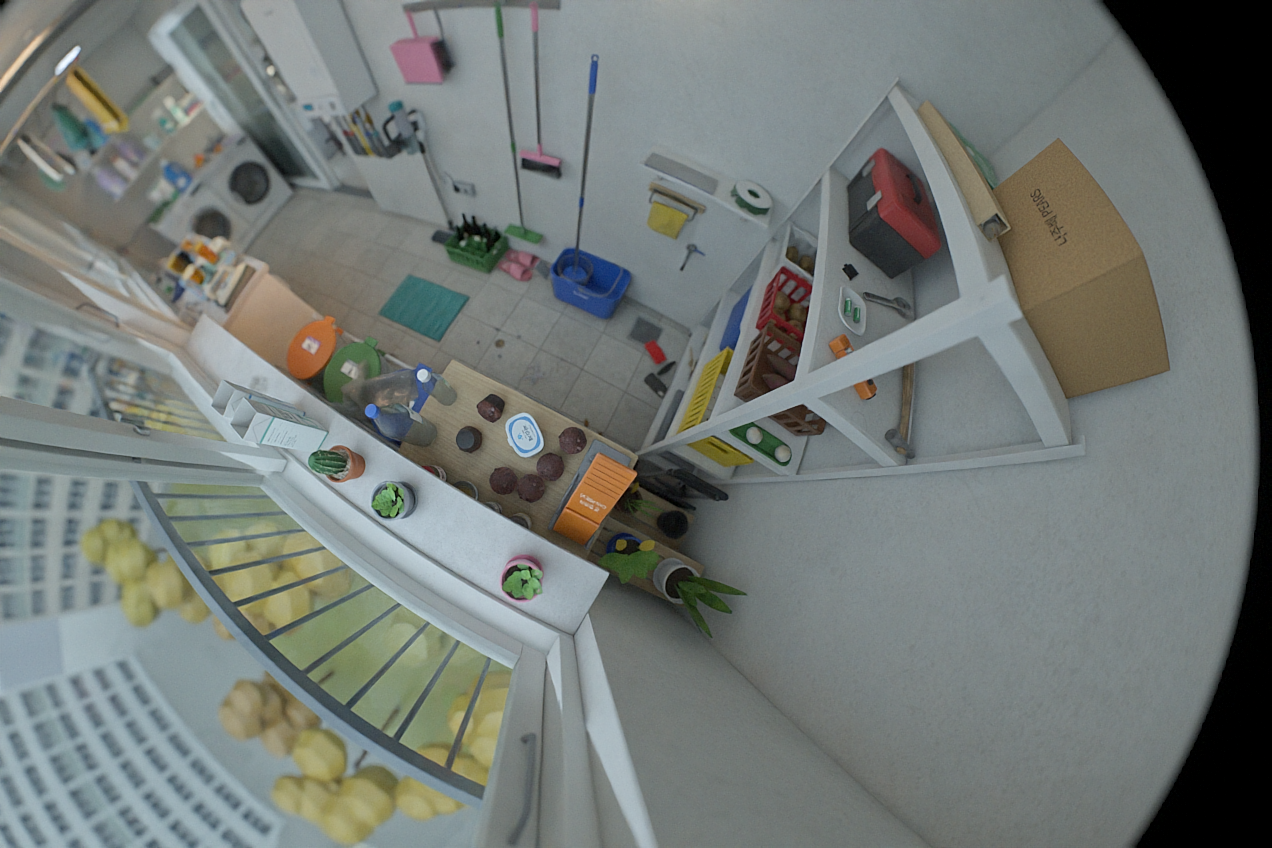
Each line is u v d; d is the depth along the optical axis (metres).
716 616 0.856
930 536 0.339
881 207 0.393
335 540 0.576
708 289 1.445
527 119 0.953
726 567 0.954
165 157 0.978
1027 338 0.125
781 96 0.485
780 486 0.883
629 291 1.812
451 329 1.829
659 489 1.345
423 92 0.913
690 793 0.191
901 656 0.290
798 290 0.879
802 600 0.578
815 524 0.660
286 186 1.985
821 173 0.611
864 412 0.449
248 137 1.339
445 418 0.905
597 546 1.069
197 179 1.194
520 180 1.319
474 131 1.090
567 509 0.760
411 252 1.931
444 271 1.898
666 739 0.276
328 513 0.646
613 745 0.262
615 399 1.761
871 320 0.482
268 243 2.008
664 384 1.776
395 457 0.685
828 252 0.509
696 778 0.215
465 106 0.957
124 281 0.823
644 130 0.824
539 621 0.627
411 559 0.633
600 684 0.384
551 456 0.824
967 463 0.288
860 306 0.478
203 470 0.425
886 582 0.392
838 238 0.517
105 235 0.854
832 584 0.519
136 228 1.100
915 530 0.376
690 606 0.822
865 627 0.388
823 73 0.355
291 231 2.018
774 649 0.572
